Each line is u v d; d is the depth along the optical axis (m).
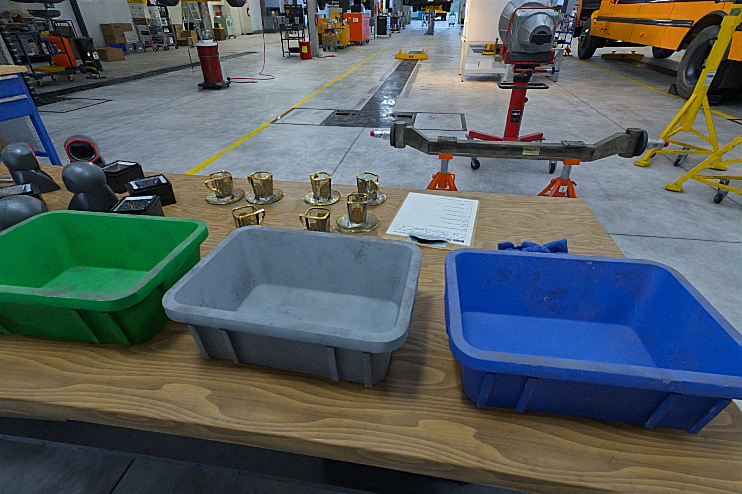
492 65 8.622
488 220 1.084
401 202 1.188
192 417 0.564
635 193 3.235
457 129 4.994
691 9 6.414
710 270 2.292
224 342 0.598
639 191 3.269
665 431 0.547
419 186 3.390
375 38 20.192
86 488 1.270
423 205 1.159
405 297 0.591
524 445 0.527
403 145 2.851
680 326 0.606
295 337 0.540
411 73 9.333
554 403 0.549
